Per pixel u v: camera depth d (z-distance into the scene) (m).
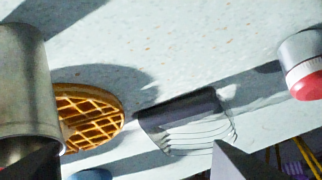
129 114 0.584
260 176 0.077
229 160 0.085
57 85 0.477
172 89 0.545
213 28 0.444
